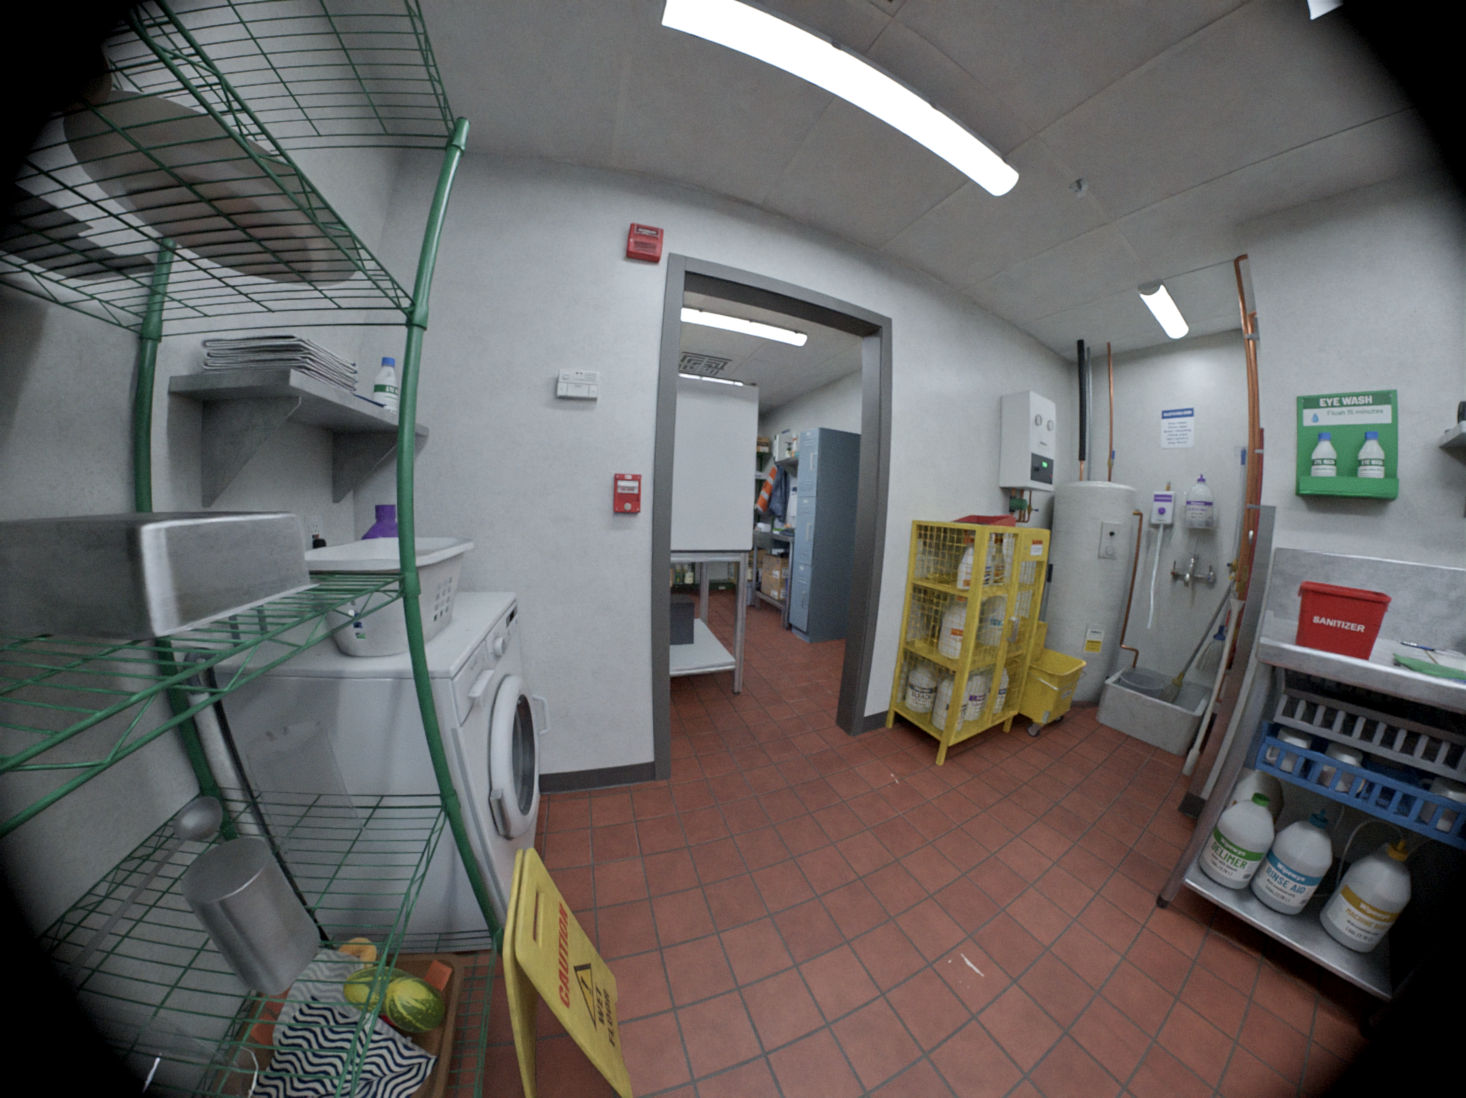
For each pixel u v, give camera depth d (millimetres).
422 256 412
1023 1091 323
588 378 1114
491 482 1073
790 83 719
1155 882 691
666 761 1387
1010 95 621
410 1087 236
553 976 360
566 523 1175
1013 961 605
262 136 322
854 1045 482
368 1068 226
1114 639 1821
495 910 618
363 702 504
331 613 502
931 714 1692
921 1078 396
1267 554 774
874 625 1689
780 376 3394
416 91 598
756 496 5004
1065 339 1919
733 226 1241
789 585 3353
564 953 429
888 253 1480
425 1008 321
